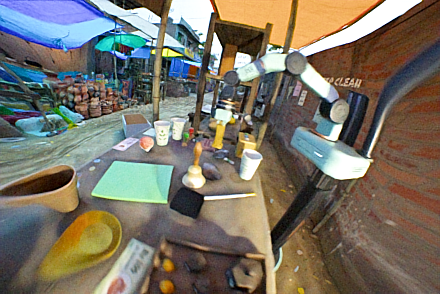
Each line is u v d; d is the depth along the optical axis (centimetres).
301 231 119.3
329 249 87.0
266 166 230.2
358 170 31.8
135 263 19.7
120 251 20.8
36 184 19.3
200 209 35.9
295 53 32.8
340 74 129.7
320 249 97.1
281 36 209.1
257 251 28.1
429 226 45.1
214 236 30.2
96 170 38.8
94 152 160.6
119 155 49.5
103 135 206.0
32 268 15.1
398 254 49.1
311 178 58.6
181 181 45.4
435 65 20.8
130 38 342.2
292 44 240.2
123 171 41.2
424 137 48.7
